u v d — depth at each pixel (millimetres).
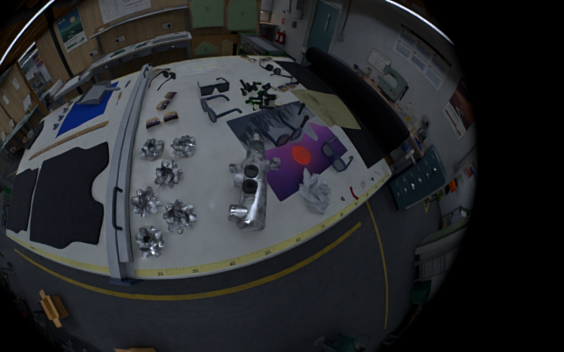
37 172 414
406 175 877
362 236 953
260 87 747
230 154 500
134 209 360
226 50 2142
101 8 871
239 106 643
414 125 796
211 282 877
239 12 1540
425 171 538
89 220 335
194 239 349
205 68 881
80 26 906
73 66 1382
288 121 593
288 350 352
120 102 698
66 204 349
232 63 937
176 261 312
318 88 804
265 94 675
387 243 796
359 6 768
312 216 375
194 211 393
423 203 859
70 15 625
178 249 331
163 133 553
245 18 1641
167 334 521
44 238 236
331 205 388
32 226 236
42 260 541
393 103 1053
